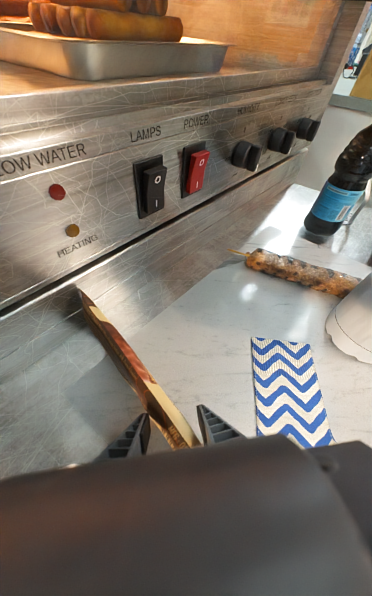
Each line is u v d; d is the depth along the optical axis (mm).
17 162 124
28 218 144
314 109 378
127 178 182
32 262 162
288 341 250
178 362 228
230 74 236
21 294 170
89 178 159
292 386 218
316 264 340
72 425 189
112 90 162
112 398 203
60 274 186
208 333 252
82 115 153
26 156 125
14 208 135
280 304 286
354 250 372
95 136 146
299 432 194
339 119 1058
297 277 295
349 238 393
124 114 161
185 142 206
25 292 171
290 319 272
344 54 346
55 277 184
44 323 202
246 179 353
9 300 165
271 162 369
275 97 273
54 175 141
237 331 256
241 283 305
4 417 190
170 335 247
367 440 195
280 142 317
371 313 203
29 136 129
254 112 258
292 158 430
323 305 289
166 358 230
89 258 199
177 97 203
